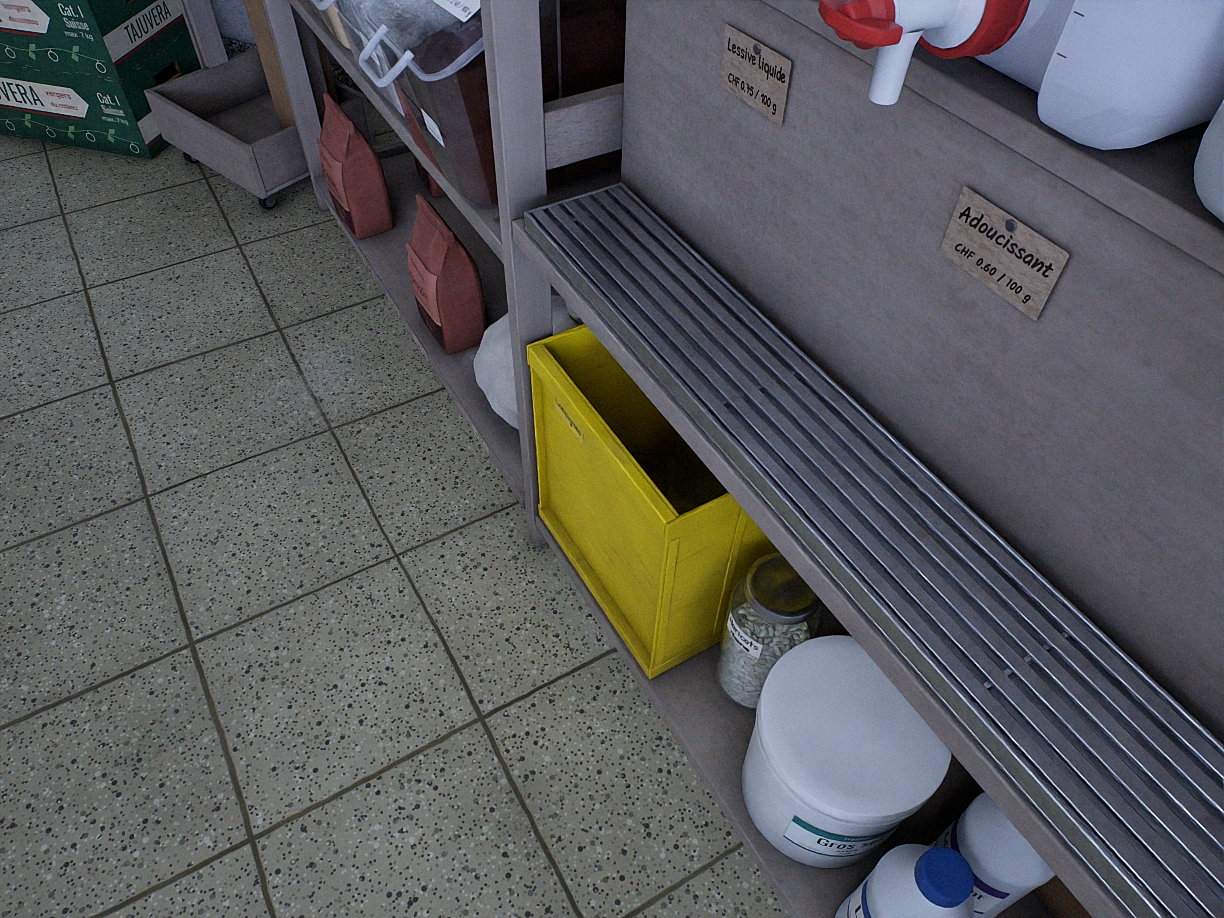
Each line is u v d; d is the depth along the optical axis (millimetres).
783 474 622
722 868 1009
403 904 978
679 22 709
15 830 1023
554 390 961
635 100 815
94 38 1803
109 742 1095
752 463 628
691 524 844
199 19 1876
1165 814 468
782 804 860
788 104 630
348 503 1354
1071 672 542
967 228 528
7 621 1206
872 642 567
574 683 1159
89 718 1116
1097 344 482
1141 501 496
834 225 636
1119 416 487
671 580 906
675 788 1069
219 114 2019
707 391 677
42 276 1715
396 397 1509
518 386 1058
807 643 896
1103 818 466
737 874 1005
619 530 992
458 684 1156
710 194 764
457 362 1447
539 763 1087
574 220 836
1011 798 498
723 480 668
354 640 1196
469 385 1411
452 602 1239
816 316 696
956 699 516
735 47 655
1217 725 508
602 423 910
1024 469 564
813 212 651
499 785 1068
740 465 643
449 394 1430
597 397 1113
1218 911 436
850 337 669
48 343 1586
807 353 726
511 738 1108
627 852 1019
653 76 772
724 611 1043
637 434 1217
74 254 1764
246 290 1697
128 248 1781
